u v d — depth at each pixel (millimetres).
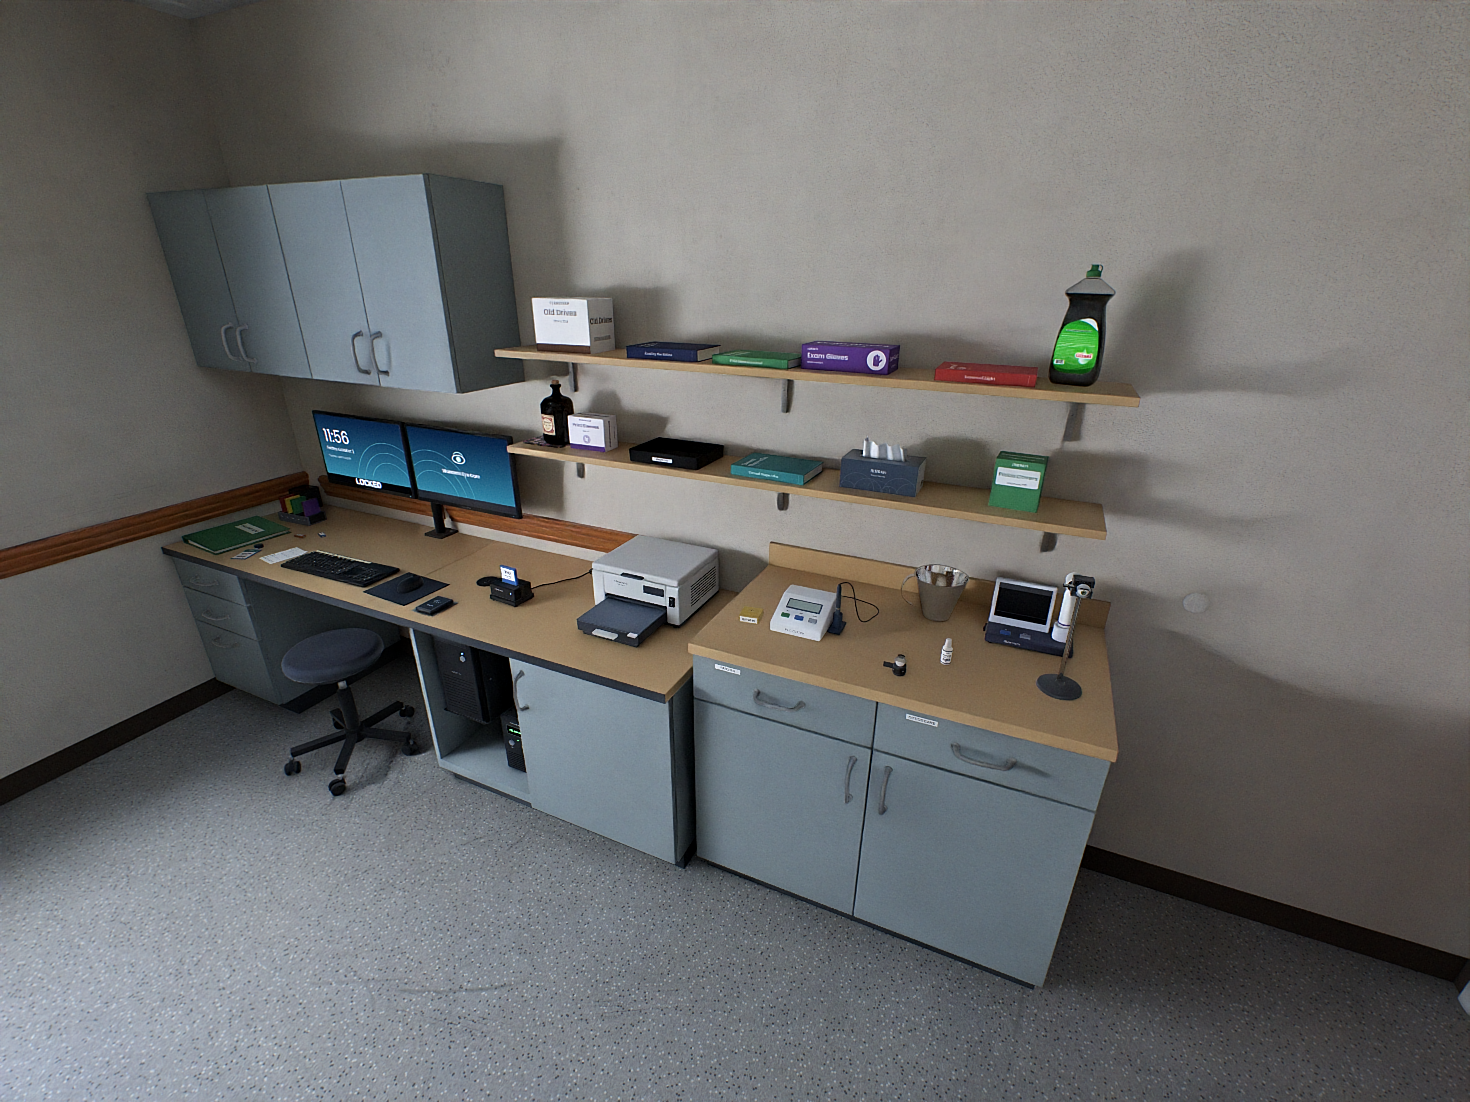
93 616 2533
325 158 2442
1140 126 1464
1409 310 1390
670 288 2066
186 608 2825
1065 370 1590
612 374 2267
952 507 1728
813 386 1990
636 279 2102
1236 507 1652
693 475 1998
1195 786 1949
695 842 2226
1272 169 1400
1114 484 1748
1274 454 1580
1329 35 1294
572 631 2098
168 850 2207
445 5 2033
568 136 2023
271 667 2747
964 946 1785
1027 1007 1774
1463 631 1549
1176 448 1660
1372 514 1542
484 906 2036
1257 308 1495
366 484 2799
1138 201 1514
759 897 2081
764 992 1804
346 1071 1606
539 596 2320
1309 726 1762
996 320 1724
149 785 2483
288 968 1842
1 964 1830
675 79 1835
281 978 1815
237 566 2515
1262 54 1343
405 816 2367
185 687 2874
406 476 2676
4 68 2068
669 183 1947
